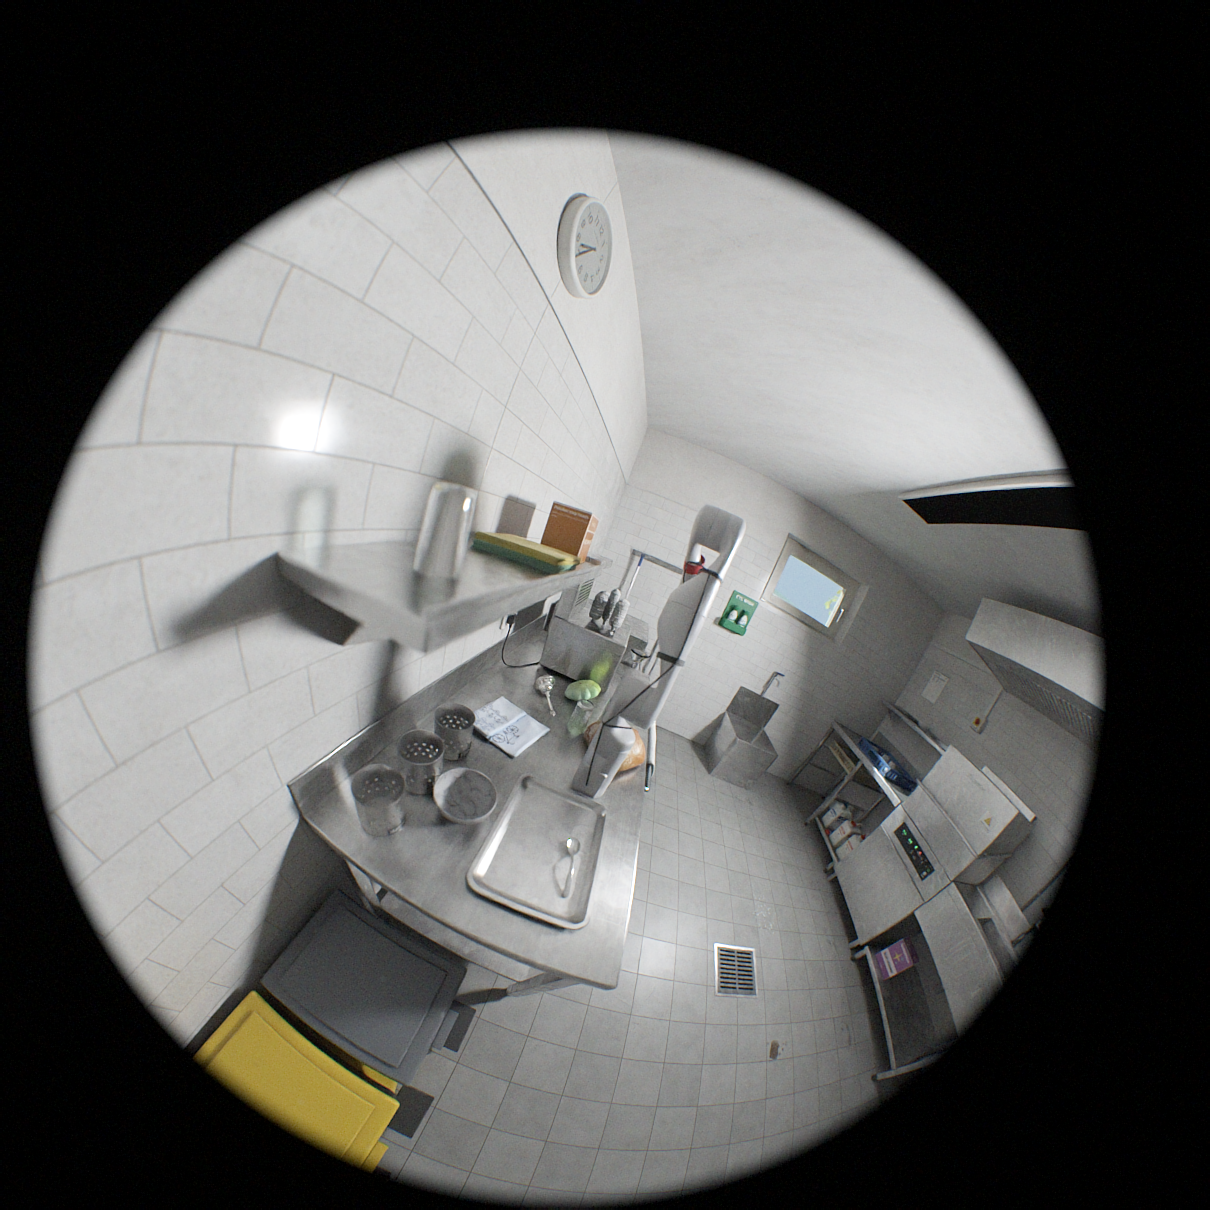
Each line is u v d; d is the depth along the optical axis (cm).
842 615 215.0
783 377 74.2
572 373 63.4
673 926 117.2
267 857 32.3
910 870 89.9
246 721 26.7
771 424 115.0
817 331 41.2
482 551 55.7
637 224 27.7
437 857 46.4
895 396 42.8
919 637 179.0
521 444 63.3
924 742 156.4
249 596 23.0
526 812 62.6
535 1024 65.9
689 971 94.9
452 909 39.0
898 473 78.5
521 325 36.7
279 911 34.6
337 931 41.3
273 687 30.3
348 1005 28.5
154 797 13.0
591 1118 32.7
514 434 58.3
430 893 40.0
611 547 246.0
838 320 31.8
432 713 80.0
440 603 22.1
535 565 56.5
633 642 158.3
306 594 31.3
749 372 83.0
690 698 275.6
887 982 59.6
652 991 85.0
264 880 31.2
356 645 44.8
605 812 67.5
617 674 146.2
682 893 136.5
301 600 30.8
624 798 75.8
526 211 14.7
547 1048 57.8
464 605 25.0
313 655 36.2
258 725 28.9
